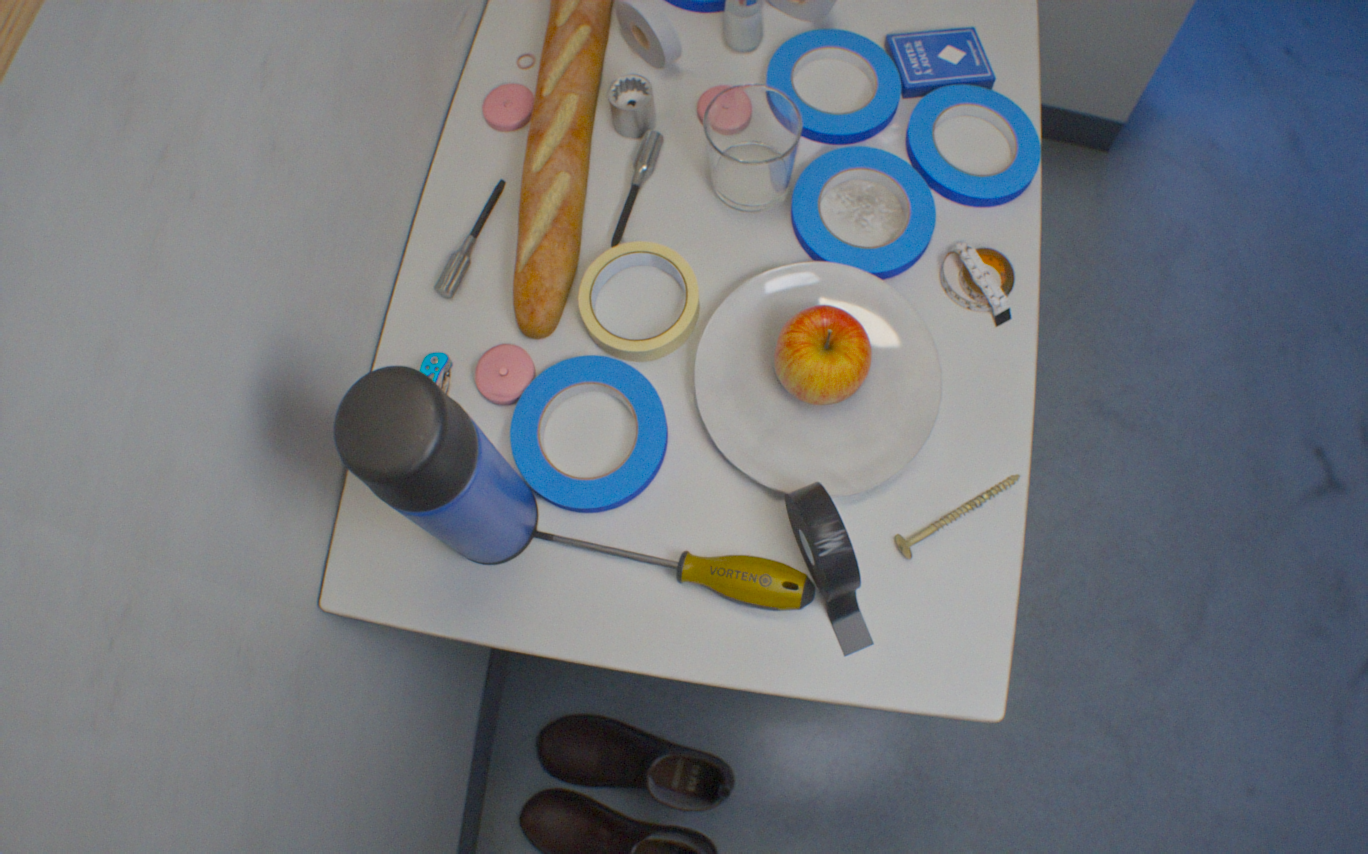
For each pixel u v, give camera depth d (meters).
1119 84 1.486
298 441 0.711
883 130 0.869
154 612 0.532
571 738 1.400
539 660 1.480
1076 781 1.410
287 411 0.685
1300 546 1.487
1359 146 1.688
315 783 0.804
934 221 0.823
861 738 1.439
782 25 0.902
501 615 0.768
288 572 0.720
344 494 0.796
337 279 0.733
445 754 1.214
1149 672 1.447
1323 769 1.390
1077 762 1.417
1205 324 1.590
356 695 0.890
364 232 0.767
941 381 0.785
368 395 0.536
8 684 0.392
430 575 0.778
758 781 1.428
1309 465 1.522
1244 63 1.737
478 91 0.891
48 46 0.350
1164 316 1.595
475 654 1.309
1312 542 1.488
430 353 0.806
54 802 0.430
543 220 0.811
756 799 1.421
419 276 0.843
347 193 0.720
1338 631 1.448
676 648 0.759
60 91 0.369
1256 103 1.711
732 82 0.885
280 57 0.570
